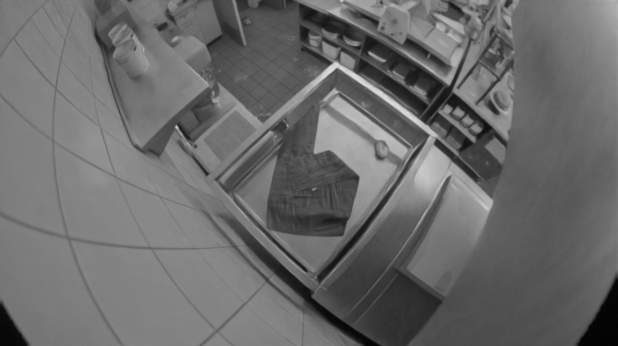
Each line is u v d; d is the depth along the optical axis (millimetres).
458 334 71
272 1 3569
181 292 208
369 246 639
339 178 751
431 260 560
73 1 441
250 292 386
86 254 109
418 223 665
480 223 595
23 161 73
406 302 536
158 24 2209
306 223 683
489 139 1619
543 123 116
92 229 143
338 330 520
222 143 1384
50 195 101
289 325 354
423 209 684
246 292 371
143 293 144
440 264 549
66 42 289
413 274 546
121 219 214
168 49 669
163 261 233
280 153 795
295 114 2570
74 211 129
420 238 599
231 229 754
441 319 99
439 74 1704
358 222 673
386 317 518
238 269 457
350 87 2746
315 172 765
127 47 532
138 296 134
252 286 426
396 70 2200
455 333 75
